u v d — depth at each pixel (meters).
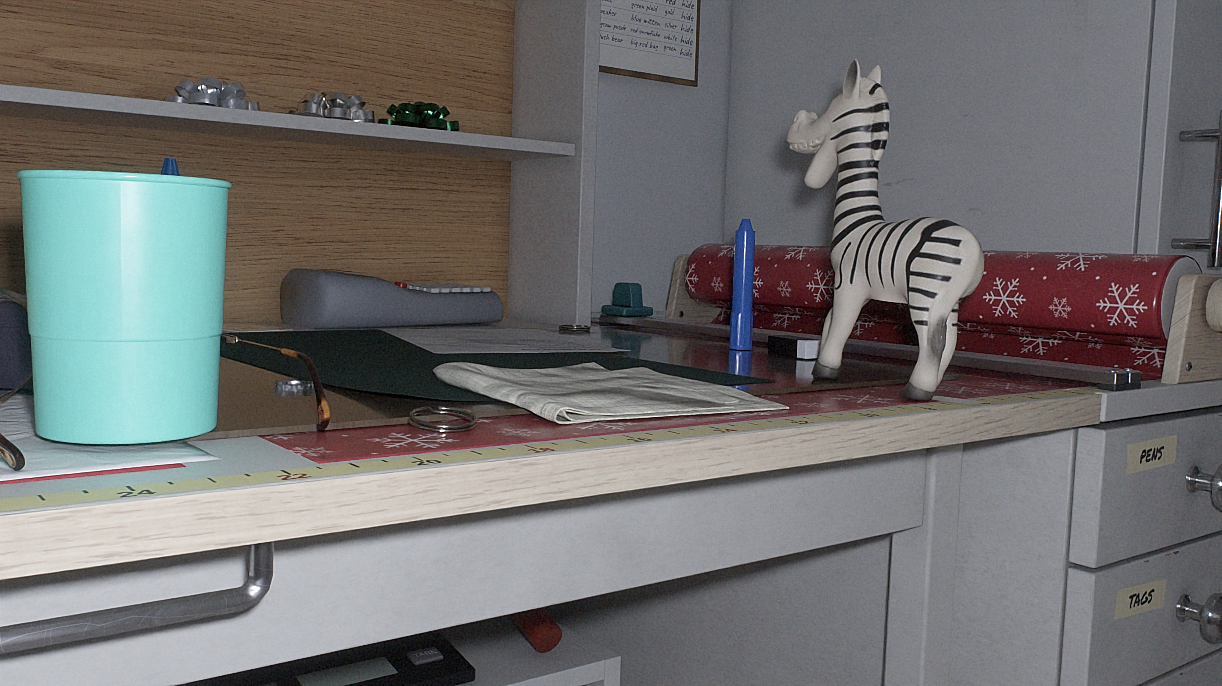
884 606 0.825
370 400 0.523
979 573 0.759
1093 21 0.996
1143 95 0.961
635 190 1.304
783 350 0.813
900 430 0.556
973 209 1.101
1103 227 0.993
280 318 1.041
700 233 1.374
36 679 0.391
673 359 0.766
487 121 1.162
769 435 0.496
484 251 1.174
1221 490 0.738
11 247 0.896
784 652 0.910
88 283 0.383
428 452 0.417
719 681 0.974
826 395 0.624
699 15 1.328
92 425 0.390
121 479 0.355
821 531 0.650
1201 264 1.024
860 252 0.644
